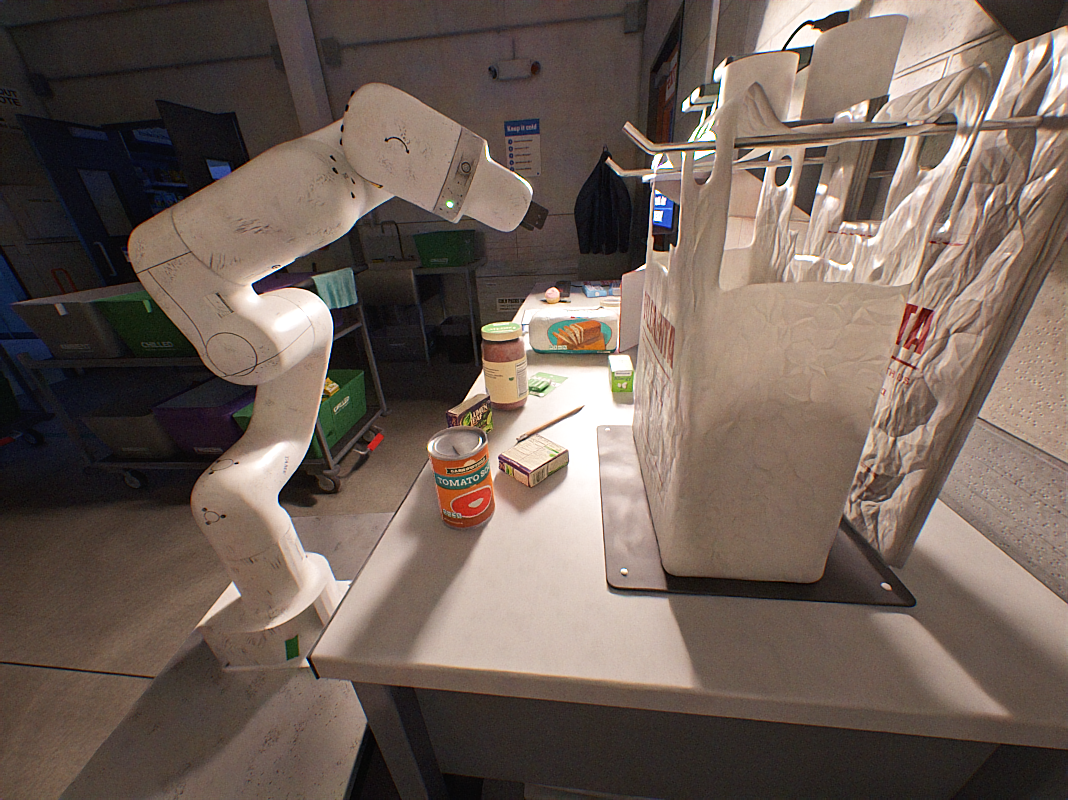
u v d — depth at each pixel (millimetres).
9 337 5401
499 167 347
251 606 496
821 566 384
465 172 326
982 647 338
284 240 332
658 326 426
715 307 296
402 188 331
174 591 1496
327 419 1920
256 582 478
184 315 347
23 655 1297
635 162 3291
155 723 462
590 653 351
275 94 3365
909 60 552
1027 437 406
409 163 315
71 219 3355
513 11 2959
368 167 316
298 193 310
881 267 318
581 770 489
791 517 370
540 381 878
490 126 3294
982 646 339
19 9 3120
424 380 3293
